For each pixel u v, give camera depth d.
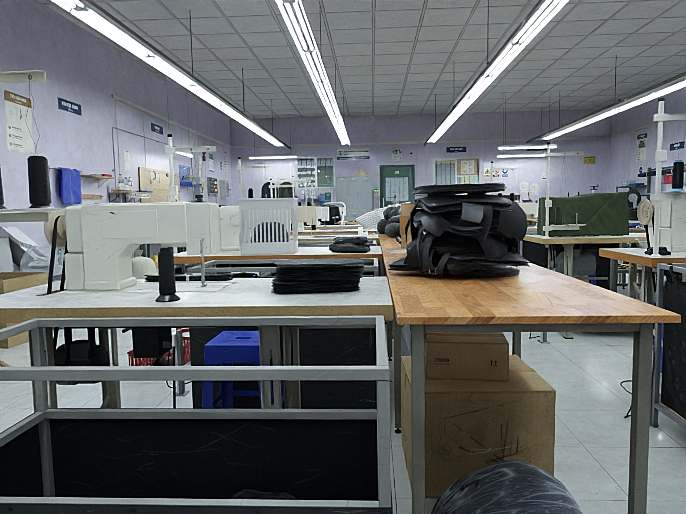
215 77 9.211
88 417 1.339
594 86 10.466
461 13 6.374
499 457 1.790
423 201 1.811
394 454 2.137
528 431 1.781
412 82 9.848
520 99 11.615
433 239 1.875
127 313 1.361
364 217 6.248
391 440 2.266
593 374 3.094
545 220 4.056
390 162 13.351
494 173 13.242
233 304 1.371
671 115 2.329
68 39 6.337
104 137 7.160
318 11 6.224
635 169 11.796
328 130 13.356
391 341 3.427
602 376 3.055
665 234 2.594
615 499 1.782
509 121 13.105
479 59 8.387
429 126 13.217
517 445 1.785
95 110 6.936
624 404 2.623
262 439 1.341
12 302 1.466
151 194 8.575
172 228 1.628
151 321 1.306
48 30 5.945
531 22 4.256
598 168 13.101
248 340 2.242
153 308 1.356
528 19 4.186
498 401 1.773
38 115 5.745
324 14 6.313
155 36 6.994
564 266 3.926
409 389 1.858
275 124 13.411
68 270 1.650
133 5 5.941
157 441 1.356
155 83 8.882
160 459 1.361
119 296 1.537
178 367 0.893
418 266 1.816
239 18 6.404
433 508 1.611
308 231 5.804
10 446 1.246
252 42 7.328
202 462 1.355
